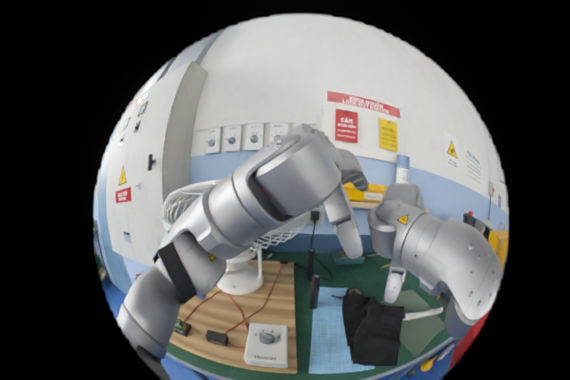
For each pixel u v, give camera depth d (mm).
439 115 678
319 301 565
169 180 580
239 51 541
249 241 151
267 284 608
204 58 512
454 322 71
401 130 722
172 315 120
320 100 690
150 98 368
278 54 580
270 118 695
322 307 537
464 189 833
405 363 275
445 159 774
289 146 119
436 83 569
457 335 67
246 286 561
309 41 541
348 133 719
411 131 732
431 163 785
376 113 698
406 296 554
